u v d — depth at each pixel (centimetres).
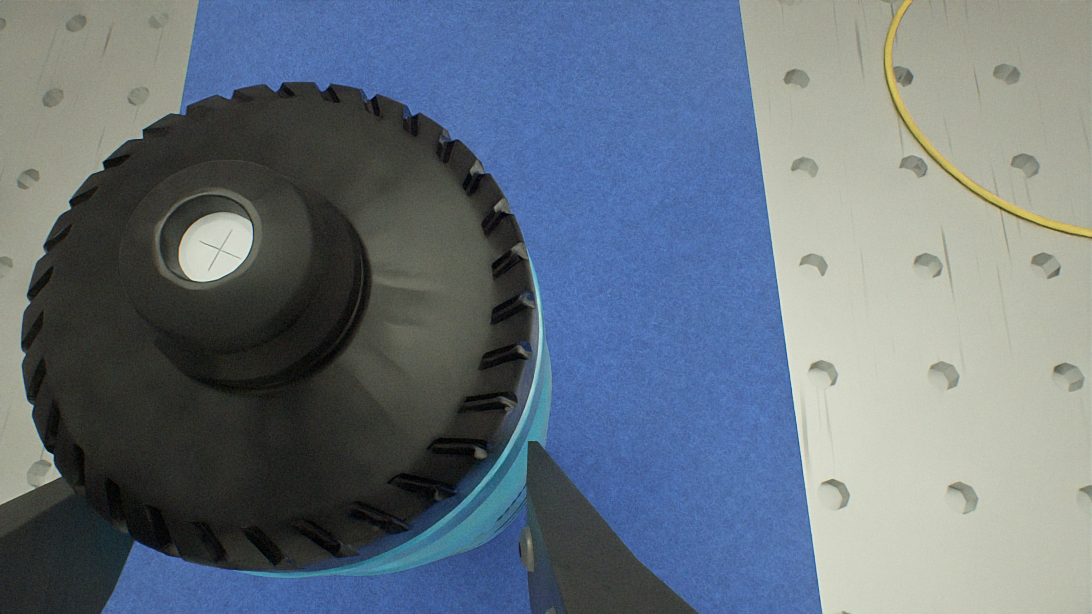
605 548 9.0
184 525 9.1
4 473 35.7
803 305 35.1
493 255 10.0
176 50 43.7
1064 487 31.4
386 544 9.9
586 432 33.6
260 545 9.1
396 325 9.4
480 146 39.2
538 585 10.1
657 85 39.5
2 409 36.9
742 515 31.8
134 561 33.4
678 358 34.4
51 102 43.9
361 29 42.5
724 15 40.6
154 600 32.8
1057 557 30.5
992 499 31.5
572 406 34.1
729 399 33.5
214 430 9.1
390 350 9.4
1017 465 31.8
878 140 37.6
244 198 8.0
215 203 8.2
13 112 43.2
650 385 34.1
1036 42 38.8
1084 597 29.9
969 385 33.2
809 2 40.9
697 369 34.1
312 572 10.6
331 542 9.3
